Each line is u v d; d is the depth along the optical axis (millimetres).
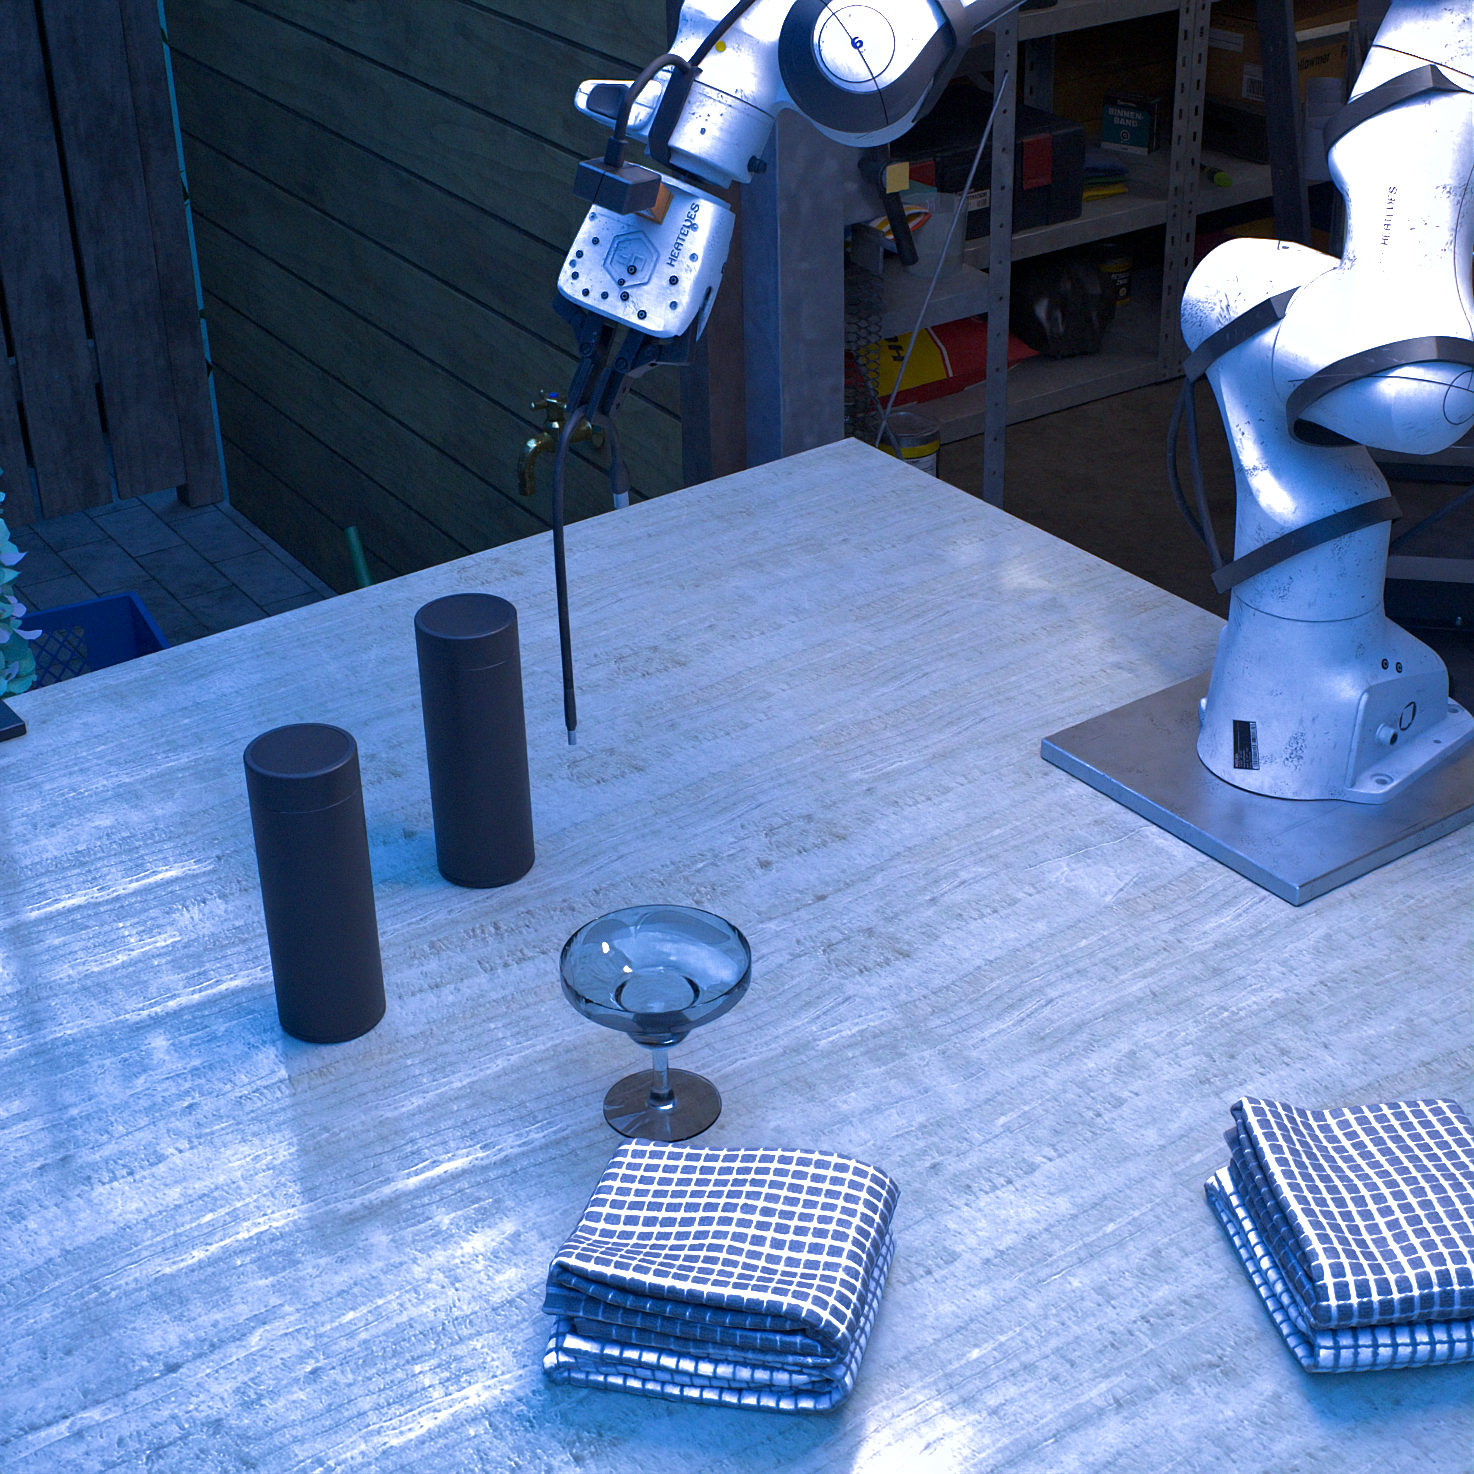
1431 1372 1382
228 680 2123
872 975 1724
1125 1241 1481
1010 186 3272
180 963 1757
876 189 2972
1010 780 1948
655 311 1715
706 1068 1637
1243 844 1827
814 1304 1336
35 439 4404
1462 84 1676
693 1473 1330
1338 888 1805
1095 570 2268
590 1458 1341
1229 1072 1620
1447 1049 1636
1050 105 5158
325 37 3700
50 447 4425
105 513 4644
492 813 1801
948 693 2073
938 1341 1412
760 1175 1436
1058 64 5261
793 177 2891
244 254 4233
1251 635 1855
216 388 4544
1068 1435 1347
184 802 1949
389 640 2181
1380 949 1737
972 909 1792
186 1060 1658
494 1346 1417
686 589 2254
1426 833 1845
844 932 1771
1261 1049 1641
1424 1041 1644
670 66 1700
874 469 2477
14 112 4153
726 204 1727
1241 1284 1447
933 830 1887
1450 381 1669
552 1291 1378
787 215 2908
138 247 4366
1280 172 4822
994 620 2186
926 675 2101
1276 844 1826
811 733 2020
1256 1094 1600
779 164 2873
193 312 4493
